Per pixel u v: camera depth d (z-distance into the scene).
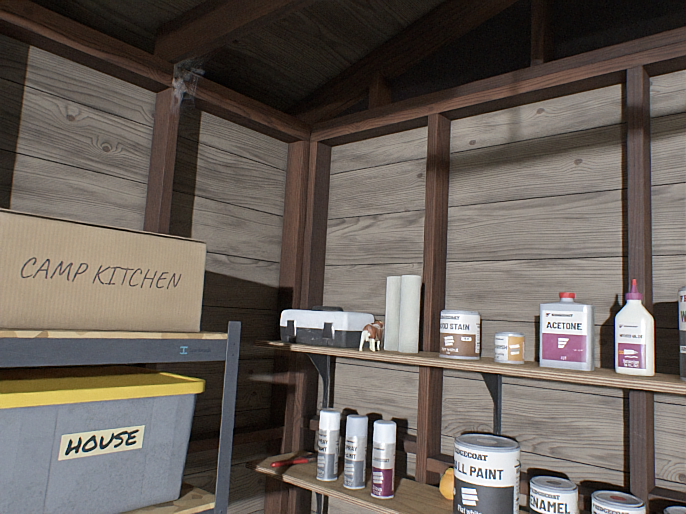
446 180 1.833
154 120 1.750
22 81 1.462
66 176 1.541
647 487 1.292
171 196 1.695
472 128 1.814
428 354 1.565
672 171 1.416
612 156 1.517
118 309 1.148
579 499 1.384
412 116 1.870
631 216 1.384
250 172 2.057
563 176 1.598
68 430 1.050
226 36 1.527
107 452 1.110
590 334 1.256
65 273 1.074
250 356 2.026
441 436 1.750
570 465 1.489
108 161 1.636
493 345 1.674
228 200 1.973
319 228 2.153
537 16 1.617
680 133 1.415
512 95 1.639
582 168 1.566
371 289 2.005
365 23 1.955
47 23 1.432
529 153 1.675
